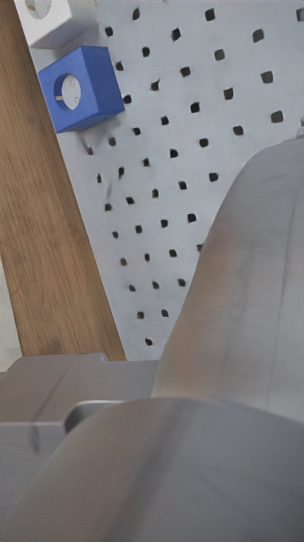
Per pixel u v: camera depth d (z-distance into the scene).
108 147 0.582
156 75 0.519
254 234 0.073
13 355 0.534
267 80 0.493
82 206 0.632
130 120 0.553
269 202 0.078
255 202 0.080
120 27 0.531
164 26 0.501
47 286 0.594
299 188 0.078
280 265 0.066
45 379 0.093
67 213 0.646
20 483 0.086
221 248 0.075
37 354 0.563
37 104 0.639
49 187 0.628
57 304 0.601
